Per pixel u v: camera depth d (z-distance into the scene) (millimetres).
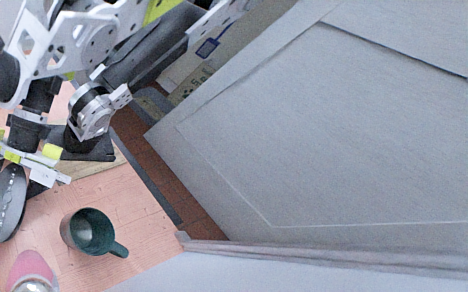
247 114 777
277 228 781
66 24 131
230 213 940
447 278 128
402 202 518
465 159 432
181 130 1073
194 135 1010
